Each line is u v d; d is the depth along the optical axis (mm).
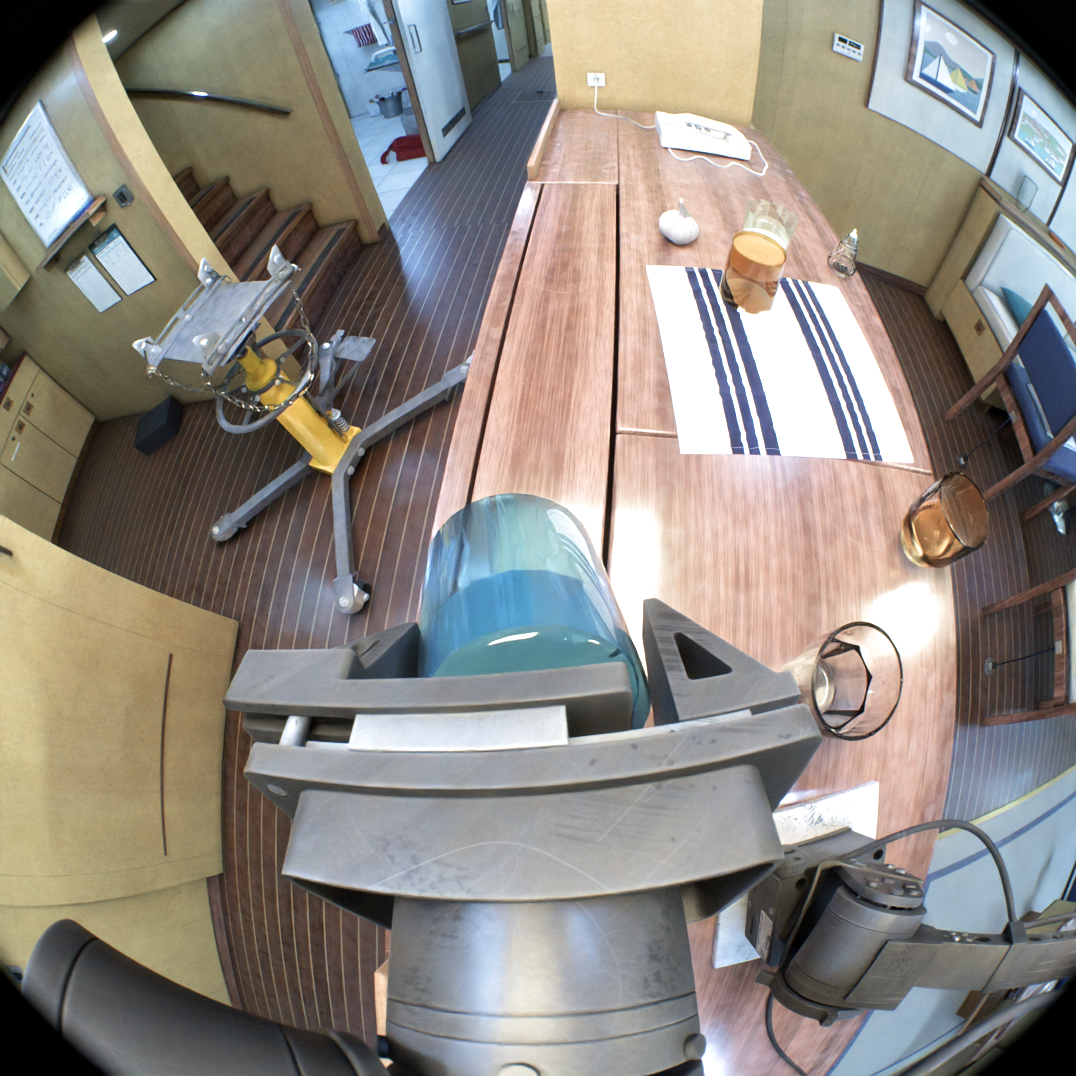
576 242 547
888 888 138
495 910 51
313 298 1695
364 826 61
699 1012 229
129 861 604
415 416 1514
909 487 386
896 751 301
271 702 80
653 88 693
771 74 840
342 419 1344
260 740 89
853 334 460
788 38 631
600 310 494
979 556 1138
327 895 63
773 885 225
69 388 1472
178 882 765
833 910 147
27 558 486
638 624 372
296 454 1521
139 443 1573
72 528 1613
